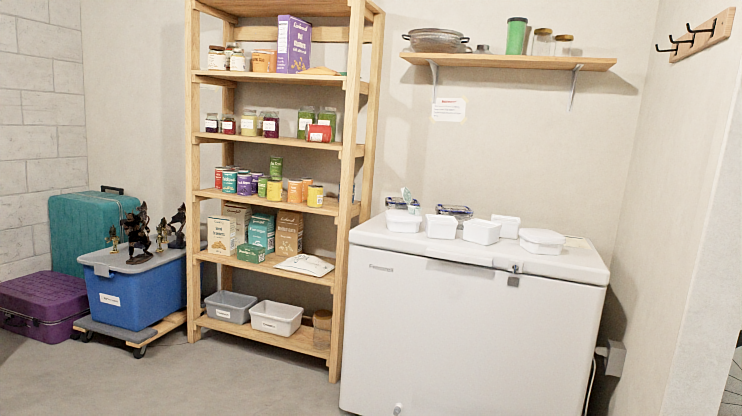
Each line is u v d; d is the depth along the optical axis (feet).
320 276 6.928
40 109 8.579
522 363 5.286
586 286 4.902
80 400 6.224
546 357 5.179
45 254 9.058
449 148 7.029
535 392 5.291
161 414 6.080
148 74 8.757
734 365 6.192
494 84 6.647
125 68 8.925
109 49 8.984
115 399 6.309
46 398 6.204
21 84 8.186
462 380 5.578
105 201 8.604
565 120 6.406
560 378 5.164
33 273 8.731
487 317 5.336
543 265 5.006
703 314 3.551
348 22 7.235
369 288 5.799
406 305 5.664
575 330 5.019
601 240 6.509
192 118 7.192
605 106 6.205
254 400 6.537
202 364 7.354
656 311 4.292
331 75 6.385
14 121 8.161
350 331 6.002
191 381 6.872
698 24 4.220
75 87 9.183
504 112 6.666
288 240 7.789
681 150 4.229
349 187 6.501
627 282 5.469
